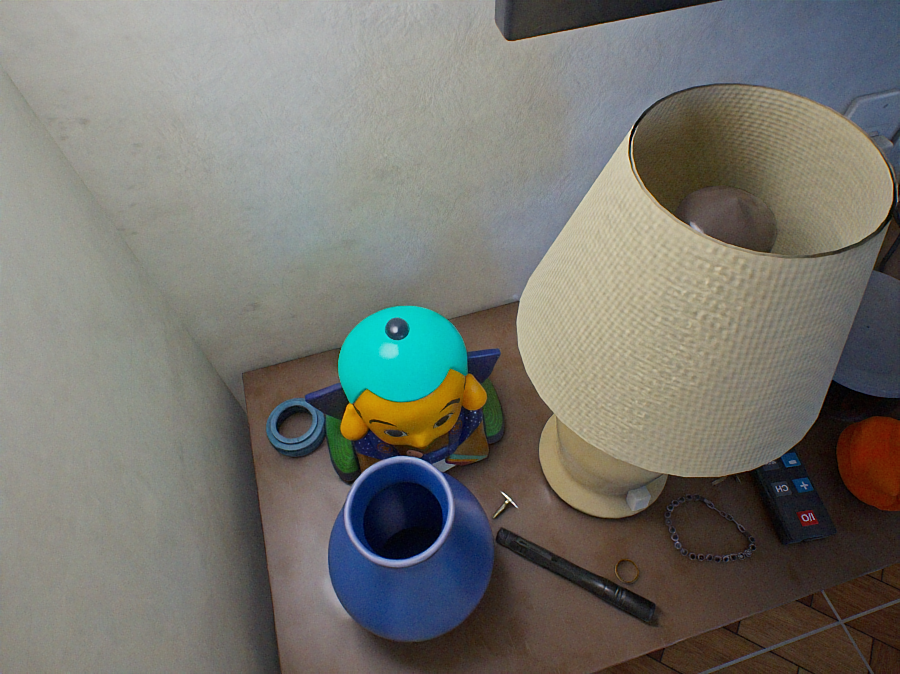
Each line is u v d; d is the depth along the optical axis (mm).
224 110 419
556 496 590
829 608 1040
